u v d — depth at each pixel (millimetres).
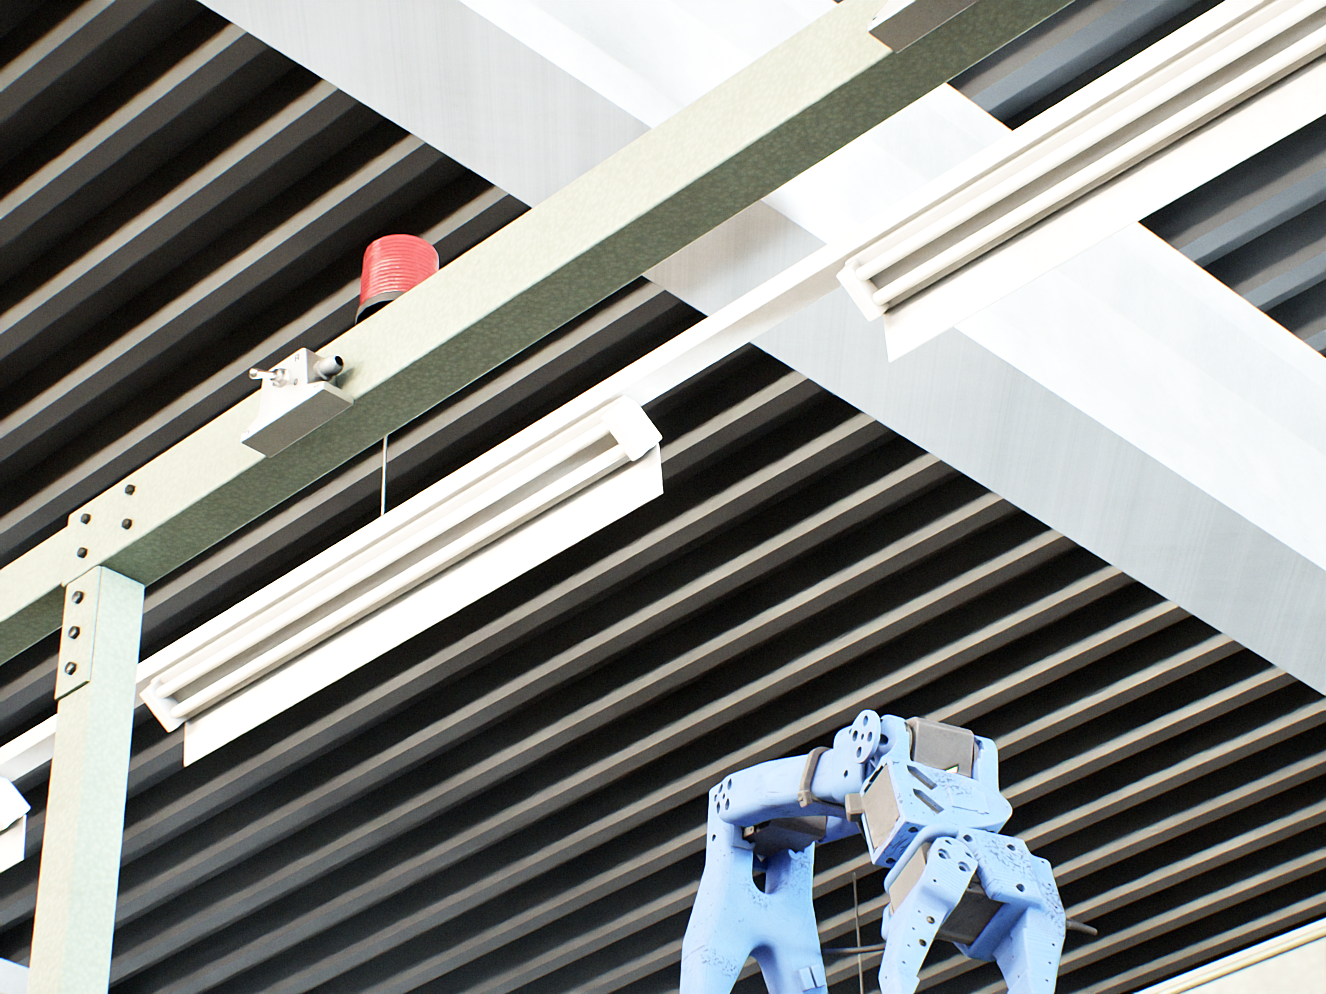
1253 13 5406
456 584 6588
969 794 1348
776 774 1446
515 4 5634
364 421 2470
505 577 6478
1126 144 5550
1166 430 6811
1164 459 6744
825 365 6410
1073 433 6629
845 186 6463
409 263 2490
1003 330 6461
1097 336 7010
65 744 2549
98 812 2507
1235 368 7366
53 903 2461
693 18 6300
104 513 2653
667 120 2292
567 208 2339
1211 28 5444
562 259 2316
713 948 1472
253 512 2570
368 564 6650
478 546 6556
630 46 6077
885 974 1263
